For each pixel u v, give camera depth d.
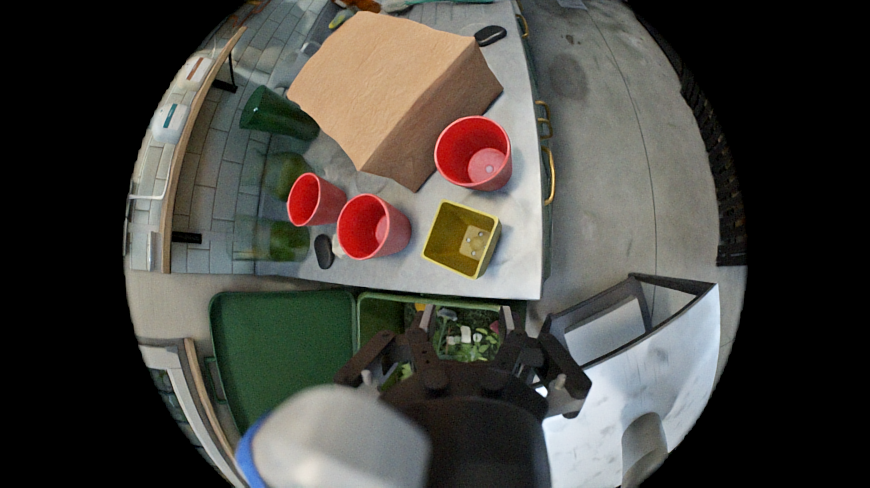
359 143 0.381
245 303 0.594
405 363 1.077
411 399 0.121
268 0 0.409
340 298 0.870
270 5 0.440
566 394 0.122
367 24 0.401
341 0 0.644
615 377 0.352
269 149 0.653
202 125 0.430
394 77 0.362
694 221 0.889
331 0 0.632
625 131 1.075
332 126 0.408
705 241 0.845
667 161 0.965
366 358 0.151
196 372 0.402
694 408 0.226
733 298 0.655
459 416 0.081
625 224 1.088
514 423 0.080
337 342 0.851
